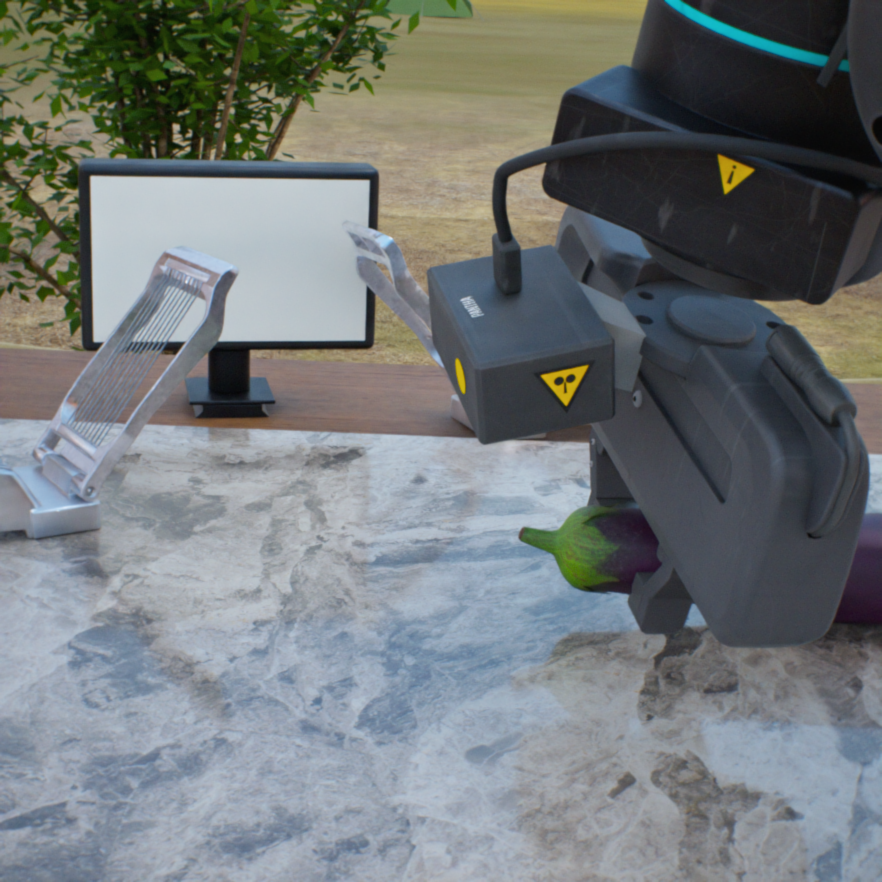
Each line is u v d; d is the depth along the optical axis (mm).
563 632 589
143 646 562
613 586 593
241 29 3121
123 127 3260
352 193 850
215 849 435
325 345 871
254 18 2997
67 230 3339
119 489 727
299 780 474
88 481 667
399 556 659
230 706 520
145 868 425
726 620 499
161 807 456
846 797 478
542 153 480
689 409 532
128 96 3191
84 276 835
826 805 473
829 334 4857
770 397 496
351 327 870
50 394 892
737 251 465
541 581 638
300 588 620
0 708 512
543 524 705
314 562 648
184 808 456
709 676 557
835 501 470
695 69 470
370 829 449
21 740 491
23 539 660
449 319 525
